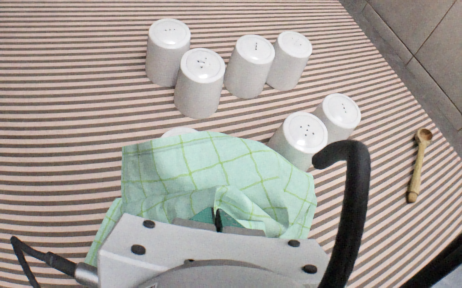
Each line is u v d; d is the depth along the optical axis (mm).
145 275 66
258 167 243
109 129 273
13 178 166
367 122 440
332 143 73
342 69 521
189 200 182
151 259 72
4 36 273
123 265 64
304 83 459
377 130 433
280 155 279
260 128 363
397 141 428
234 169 235
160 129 304
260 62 359
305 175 291
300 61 401
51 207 173
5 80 235
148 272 67
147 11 441
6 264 88
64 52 313
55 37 322
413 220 320
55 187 191
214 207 166
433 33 661
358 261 257
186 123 325
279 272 87
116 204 213
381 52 612
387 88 524
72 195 196
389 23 774
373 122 444
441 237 306
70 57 313
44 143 217
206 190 189
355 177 57
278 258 99
